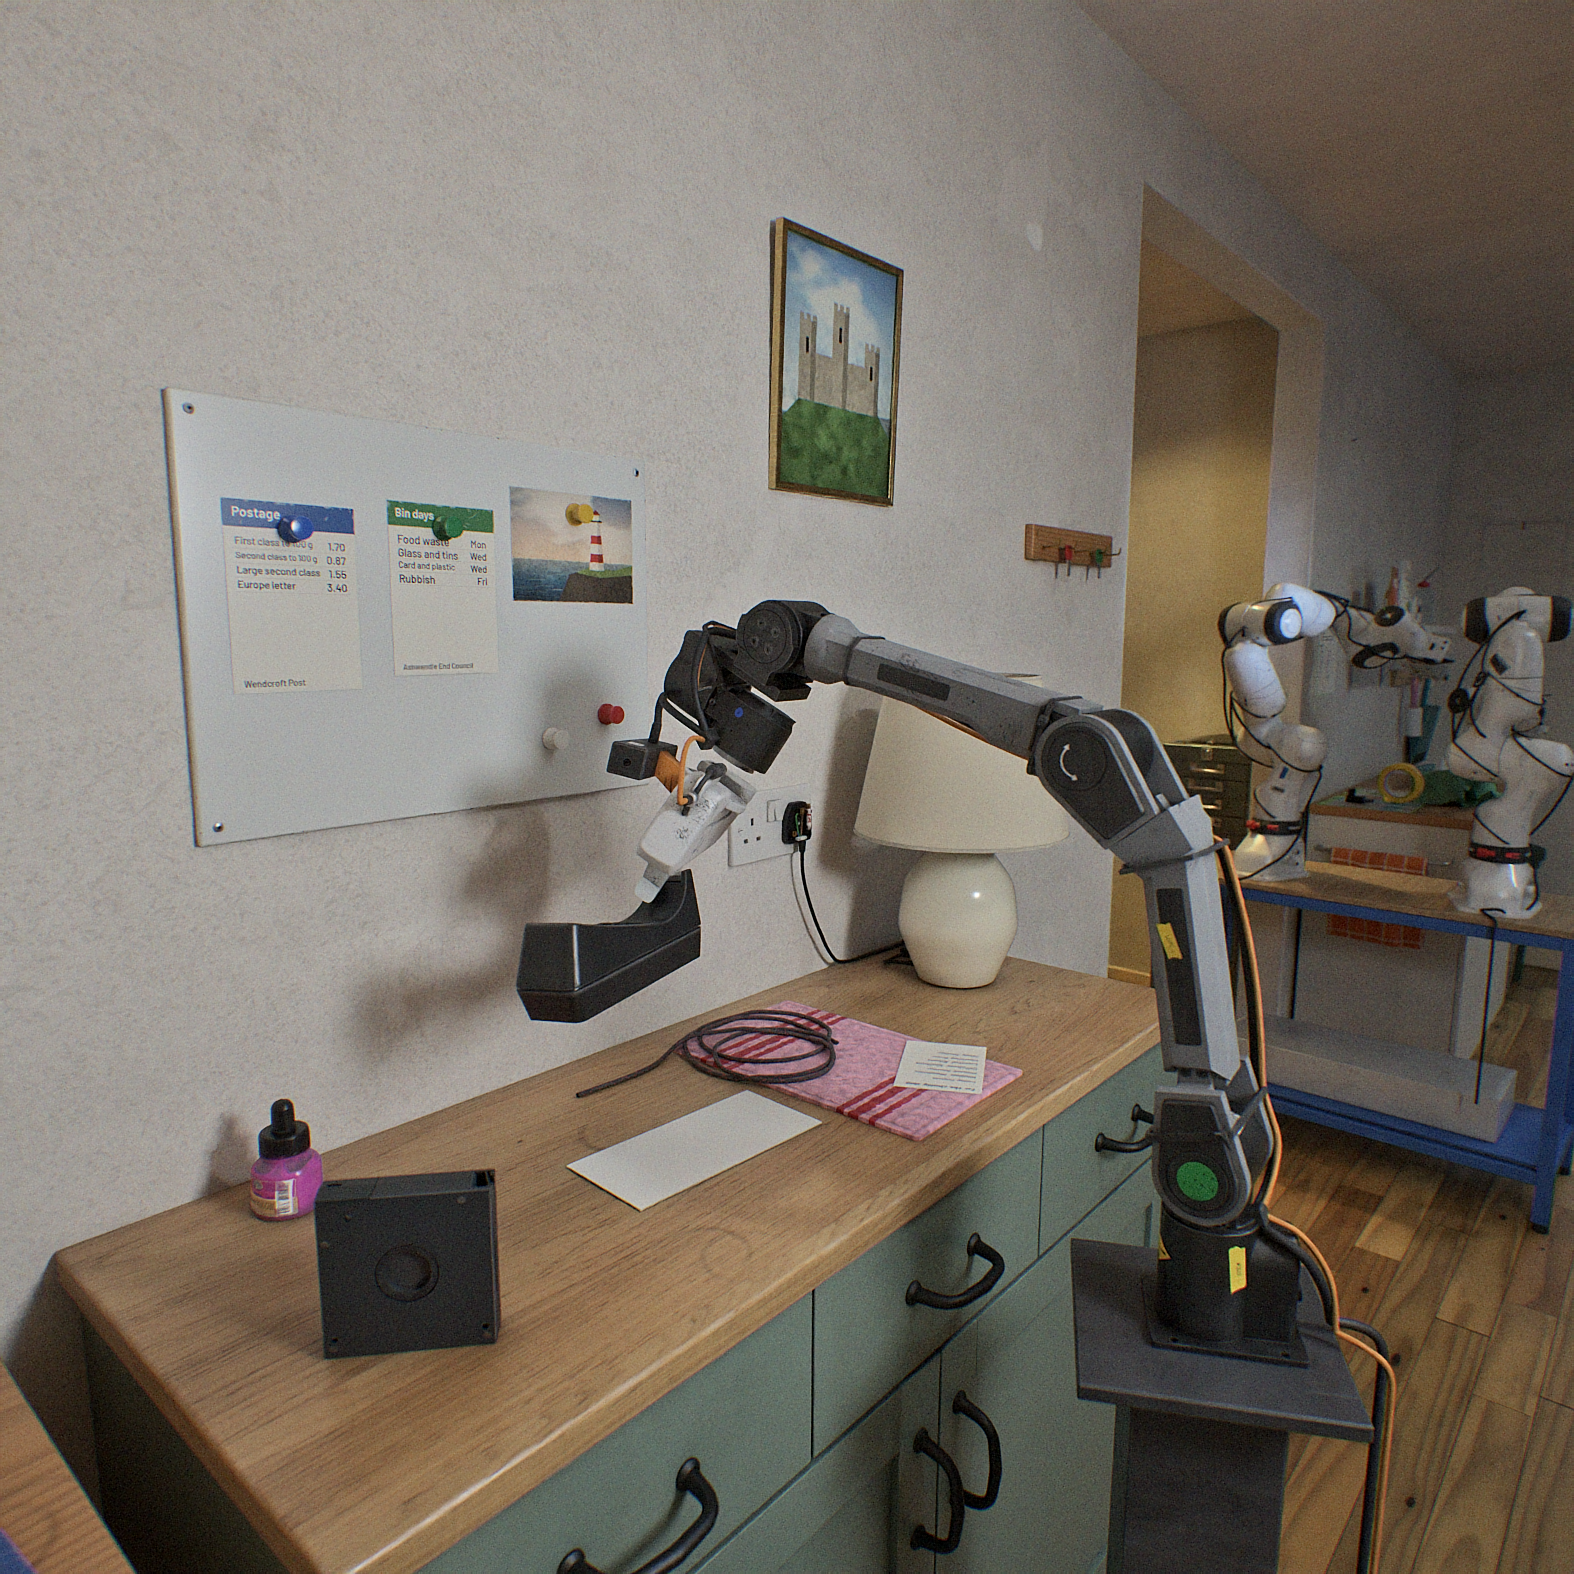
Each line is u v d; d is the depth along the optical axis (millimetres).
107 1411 772
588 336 1055
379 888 944
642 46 1070
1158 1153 715
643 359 1110
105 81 730
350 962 930
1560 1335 2002
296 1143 818
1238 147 2206
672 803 828
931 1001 1307
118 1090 799
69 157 719
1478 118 2068
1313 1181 2574
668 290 1126
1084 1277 802
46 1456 604
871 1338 858
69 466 737
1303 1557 1519
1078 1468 1237
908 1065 1100
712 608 1220
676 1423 691
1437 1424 1776
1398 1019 2992
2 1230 750
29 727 735
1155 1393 678
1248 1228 716
